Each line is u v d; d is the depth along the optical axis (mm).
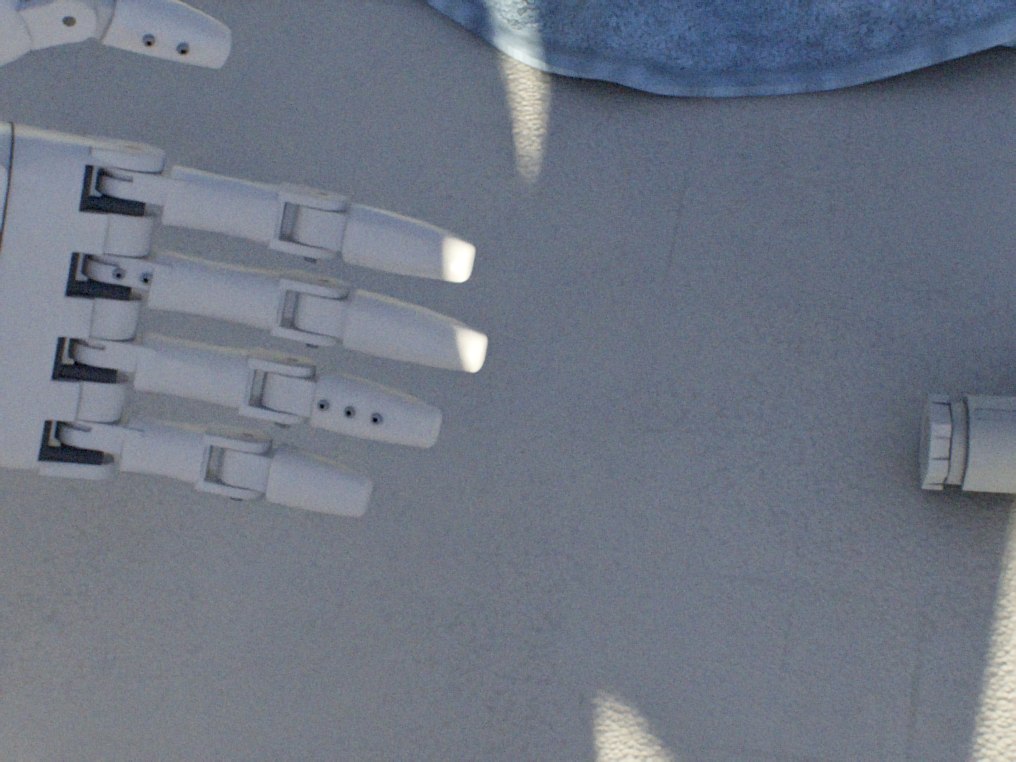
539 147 766
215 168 763
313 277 595
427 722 638
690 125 771
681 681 644
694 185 755
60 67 792
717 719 637
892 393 703
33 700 644
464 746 633
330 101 780
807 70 778
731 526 675
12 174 567
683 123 771
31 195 570
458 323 586
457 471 688
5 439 584
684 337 717
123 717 640
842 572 664
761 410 700
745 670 646
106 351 591
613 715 638
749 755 630
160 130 773
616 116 774
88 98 783
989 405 667
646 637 653
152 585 666
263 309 589
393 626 656
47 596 664
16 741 636
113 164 578
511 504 681
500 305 726
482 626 656
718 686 643
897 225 743
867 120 771
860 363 710
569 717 638
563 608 659
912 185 753
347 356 715
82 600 663
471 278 733
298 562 670
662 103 777
